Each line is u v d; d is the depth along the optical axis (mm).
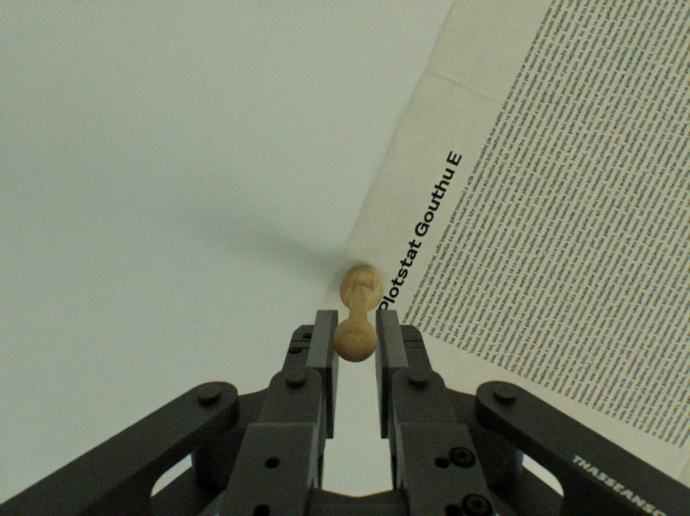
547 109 211
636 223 214
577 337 219
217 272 224
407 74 213
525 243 216
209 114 218
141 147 221
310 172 218
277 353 226
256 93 216
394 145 215
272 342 225
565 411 222
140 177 222
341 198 219
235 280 224
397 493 71
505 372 221
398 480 80
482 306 219
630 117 210
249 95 217
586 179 213
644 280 215
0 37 219
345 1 212
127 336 228
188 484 94
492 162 214
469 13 209
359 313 135
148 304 226
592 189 213
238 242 222
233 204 221
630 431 221
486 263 218
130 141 221
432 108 213
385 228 218
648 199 212
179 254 224
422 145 215
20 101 221
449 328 221
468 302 219
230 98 217
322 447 101
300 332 131
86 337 229
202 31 215
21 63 220
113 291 227
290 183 219
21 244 227
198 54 216
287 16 213
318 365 106
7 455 236
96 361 230
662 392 219
